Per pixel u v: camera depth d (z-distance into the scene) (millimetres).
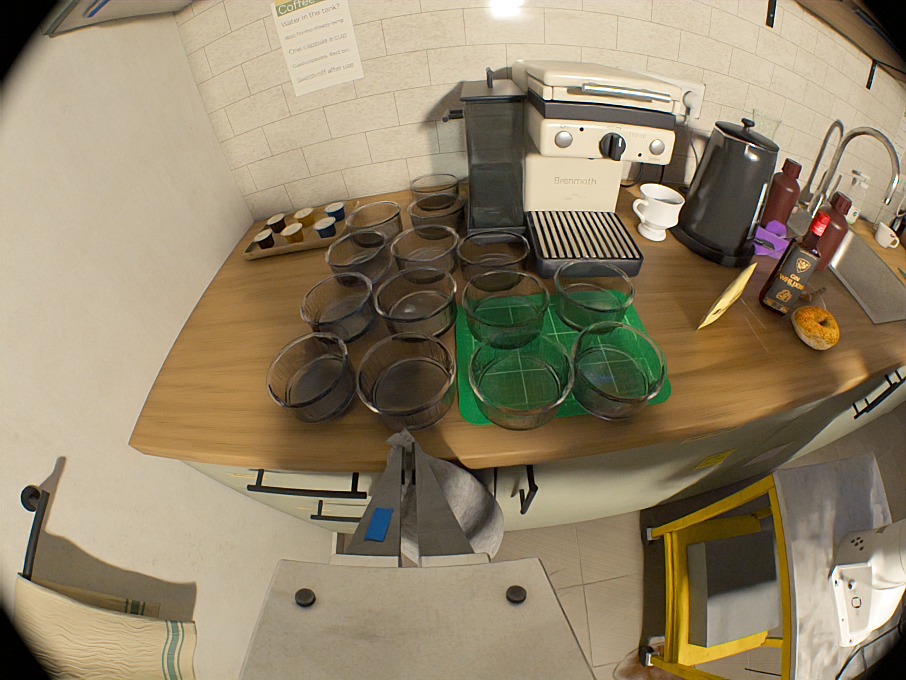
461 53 469
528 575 88
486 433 317
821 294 390
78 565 178
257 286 519
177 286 466
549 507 645
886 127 328
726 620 480
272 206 690
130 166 322
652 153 288
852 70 270
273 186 650
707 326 373
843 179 534
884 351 288
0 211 114
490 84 372
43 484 169
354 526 802
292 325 442
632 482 545
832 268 432
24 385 167
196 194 498
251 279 537
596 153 302
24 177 138
